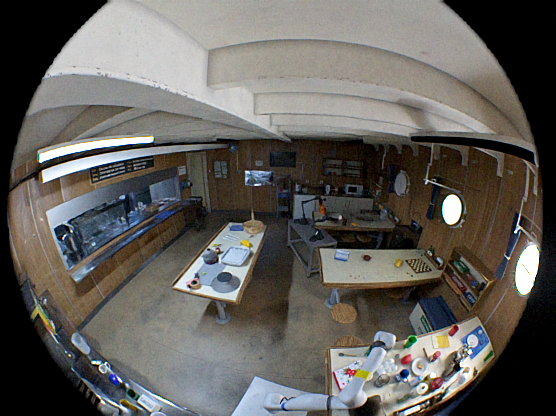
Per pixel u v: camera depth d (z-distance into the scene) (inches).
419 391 18.84
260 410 25.84
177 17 8.42
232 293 65.37
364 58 14.71
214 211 233.00
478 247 44.90
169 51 10.48
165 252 138.69
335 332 74.58
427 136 36.43
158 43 8.81
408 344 35.61
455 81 12.33
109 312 68.75
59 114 14.46
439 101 14.41
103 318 62.89
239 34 13.79
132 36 5.97
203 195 221.76
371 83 15.76
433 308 58.49
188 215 171.31
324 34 13.44
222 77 17.72
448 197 67.53
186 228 177.50
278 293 102.84
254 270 123.78
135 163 103.44
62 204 49.82
